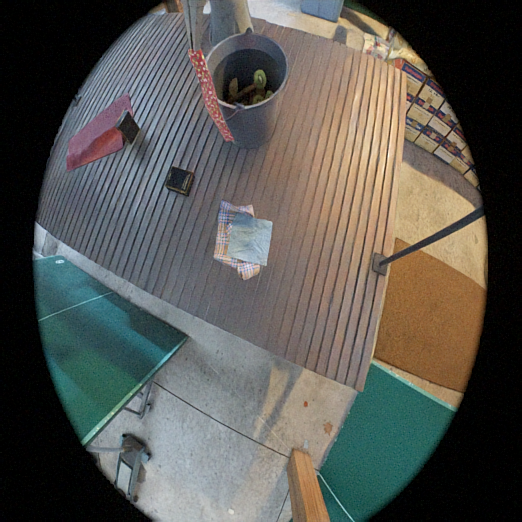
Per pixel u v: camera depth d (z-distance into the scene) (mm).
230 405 1467
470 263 1557
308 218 811
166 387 1500
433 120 1476
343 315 735
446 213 1638
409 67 1236
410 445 951
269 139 861
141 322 1446
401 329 1496
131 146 887
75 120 948
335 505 1089
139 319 1464
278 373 1492
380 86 895
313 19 2066
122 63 995
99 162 885
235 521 1319
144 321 1471
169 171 867
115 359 1068
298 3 2131
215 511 1336
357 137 850
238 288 765
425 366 1441
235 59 745
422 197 1669
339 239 780
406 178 1702
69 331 1052
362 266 761
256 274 771
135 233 816
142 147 883
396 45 1273
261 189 825
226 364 1515
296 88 916
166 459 1411
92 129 917
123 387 949
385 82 900
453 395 1388
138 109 922
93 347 1058
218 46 681
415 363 1450
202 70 503
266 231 791
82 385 836
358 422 1270
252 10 2124
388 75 908
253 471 1383
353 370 703
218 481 1377
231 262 766
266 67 759
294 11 2100
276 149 860
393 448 1019
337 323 735
